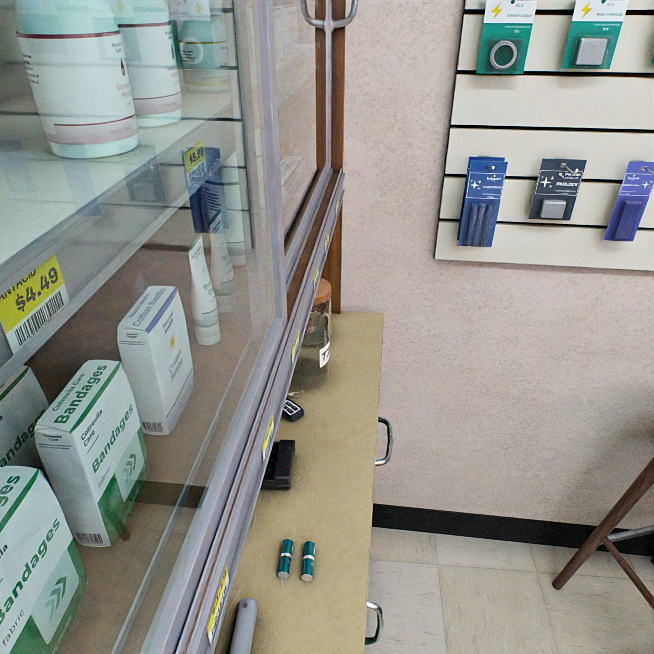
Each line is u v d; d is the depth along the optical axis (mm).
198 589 326
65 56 302
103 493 340
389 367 1451
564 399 1437
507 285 1279
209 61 513
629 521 1654
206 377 512
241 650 586
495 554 1719
